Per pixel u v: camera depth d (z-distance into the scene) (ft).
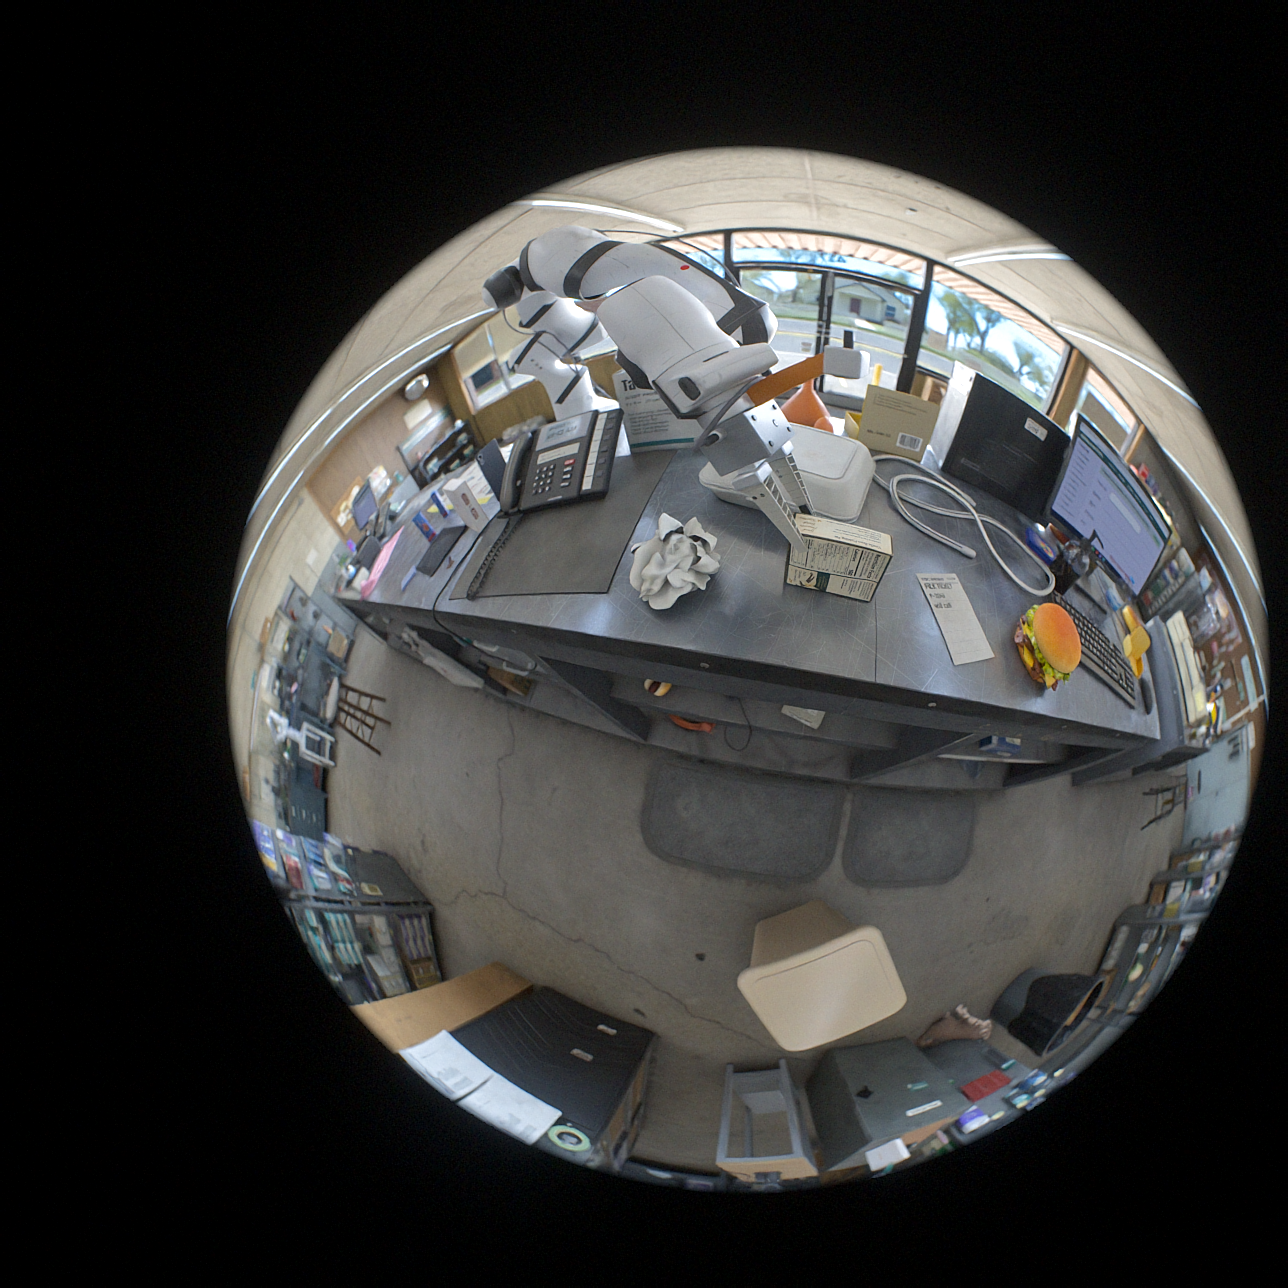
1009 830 3.508
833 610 1.214
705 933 3.183
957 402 1.243
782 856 3.635
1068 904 2.405
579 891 3.321
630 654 1.283
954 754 2.570
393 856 2.639
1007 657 1.140
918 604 1.236
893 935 3.035
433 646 2.497
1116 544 0.949
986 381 0.878
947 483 1.643
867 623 1.193
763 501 0.865
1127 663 1.047
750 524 1.405
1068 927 2.065
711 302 0.504
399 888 1.921
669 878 3.519
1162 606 3.908
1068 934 1.949
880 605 1.228
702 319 0.436
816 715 2.588
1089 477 0.809
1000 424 1.114
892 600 1.240
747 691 1.466
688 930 3.194
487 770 3.955
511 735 4.231
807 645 1.154
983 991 2.023
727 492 1.360
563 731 4.298
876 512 1.473
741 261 3.124
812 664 1.125
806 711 2.602
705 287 0.454
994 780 3.618
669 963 2.926
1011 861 3.258
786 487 1.000
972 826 3.607
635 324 0.397
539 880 3.307
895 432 1.606
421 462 6.321
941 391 6.111
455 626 1.538
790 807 3.900
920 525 1.408
